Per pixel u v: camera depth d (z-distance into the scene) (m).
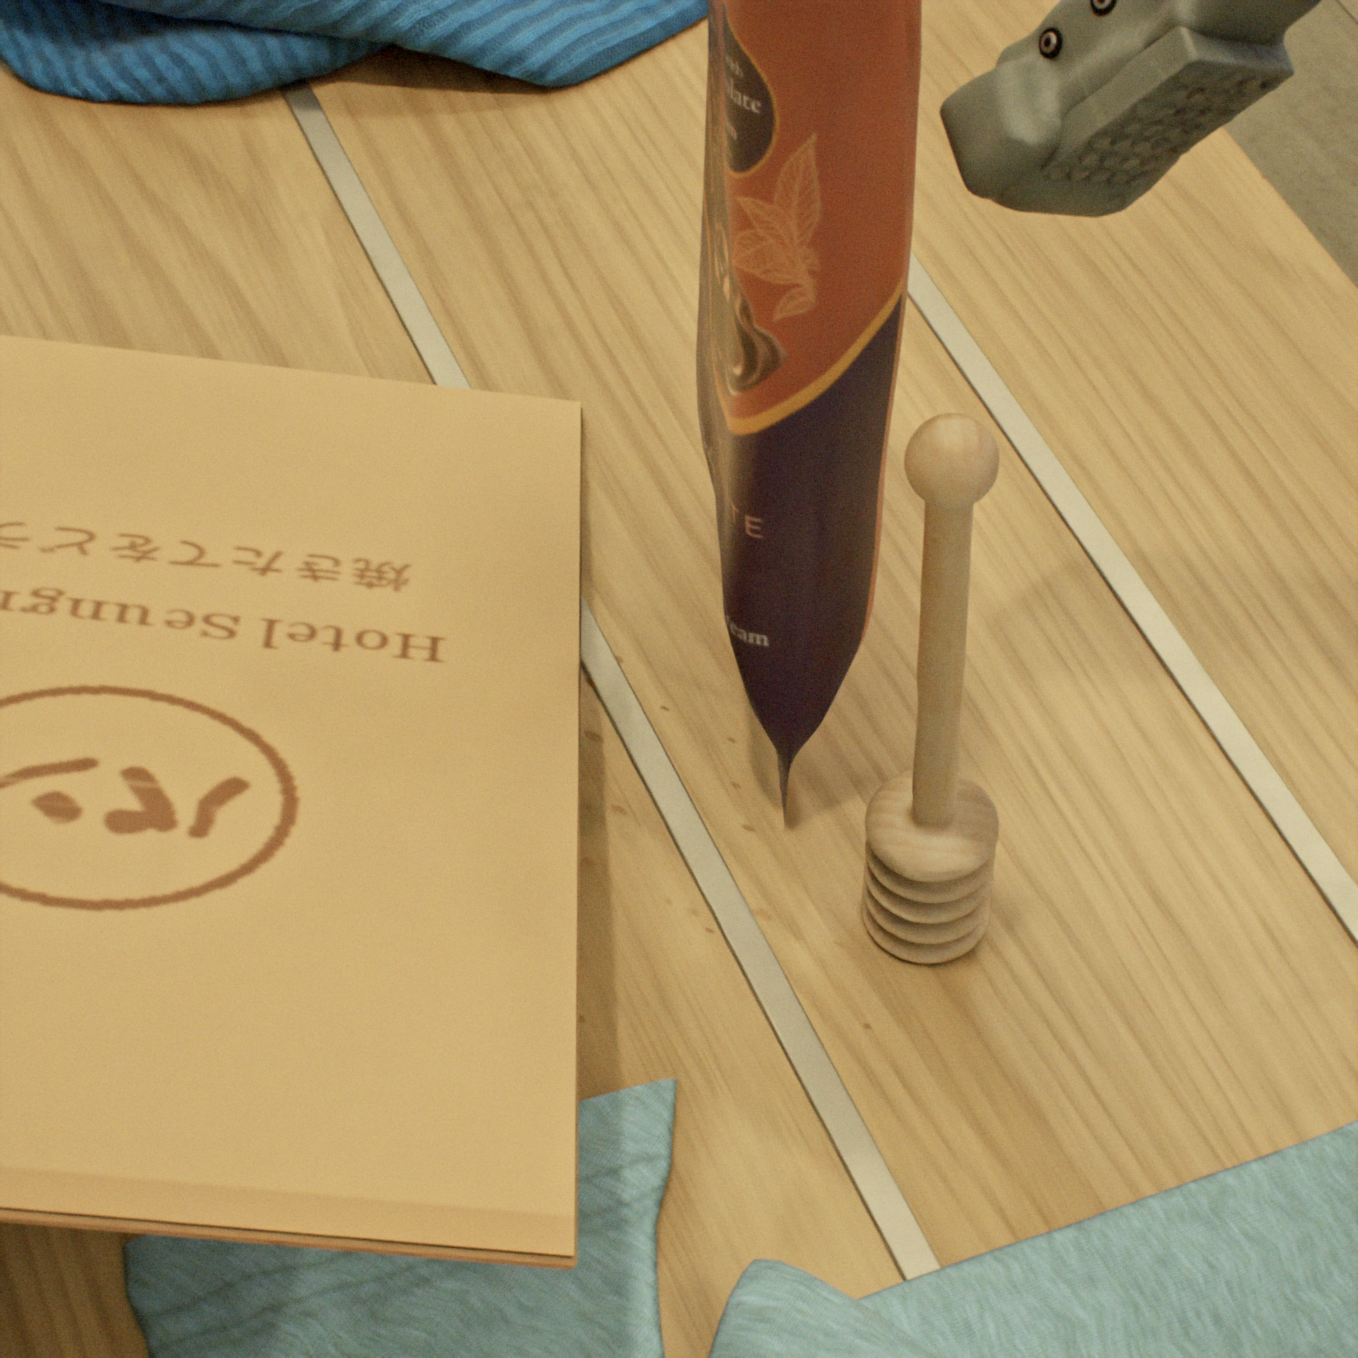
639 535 0.504
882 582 0.496
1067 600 0.493
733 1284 0.414
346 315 0.540
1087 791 0.468
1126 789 0.468
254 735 0.417
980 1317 0.406
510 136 0.571
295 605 0.448
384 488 0.484
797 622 0.430
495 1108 0.356
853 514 0.414
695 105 0.576
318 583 0.455
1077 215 0.405
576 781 0.419
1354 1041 0.437
